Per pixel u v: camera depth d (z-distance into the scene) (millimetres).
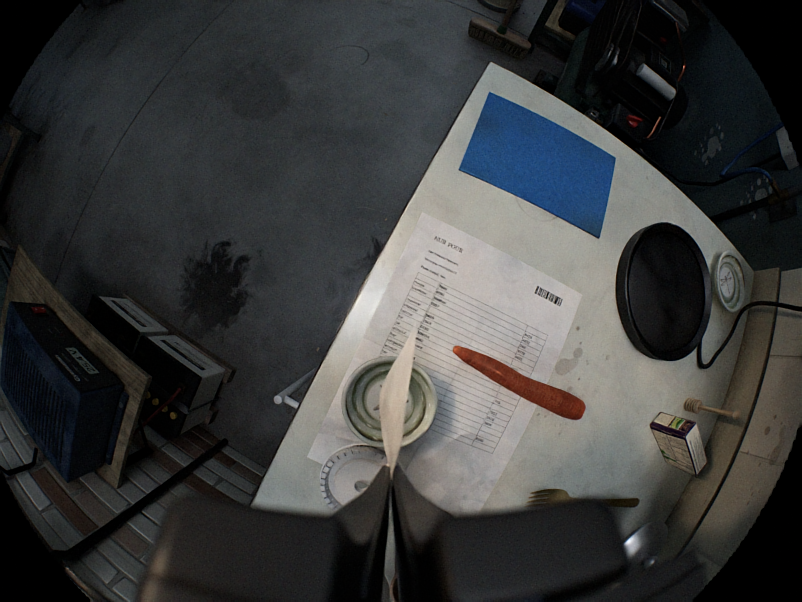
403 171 1309
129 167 1288
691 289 370
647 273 369
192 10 1358
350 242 1287
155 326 1140
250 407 1238
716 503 287
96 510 513
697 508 314
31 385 479
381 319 373
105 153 1291
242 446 1227
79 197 1273
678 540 308
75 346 606
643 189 393
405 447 365
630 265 367
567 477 366
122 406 631
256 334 1257
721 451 331
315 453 362
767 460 222
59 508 410
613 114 647
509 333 375
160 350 979
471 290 377
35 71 1338
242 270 1271
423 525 68
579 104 780
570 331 378
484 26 1263
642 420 373
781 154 287
